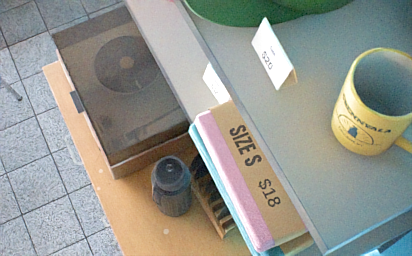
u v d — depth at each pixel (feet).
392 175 1.936
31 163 7.784
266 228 2.558
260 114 2.035
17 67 8.445
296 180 1.927
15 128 8.012
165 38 3.347
